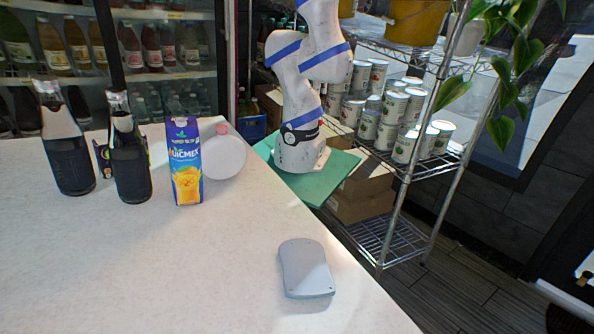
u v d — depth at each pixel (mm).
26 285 491
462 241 2007
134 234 577
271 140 1274
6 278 500
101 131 842
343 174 1126
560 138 1555
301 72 952
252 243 581
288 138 1063
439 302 1677
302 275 517
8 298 477
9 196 631
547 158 1605
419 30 1316
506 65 1087
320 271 527
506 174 1742
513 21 1090
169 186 690
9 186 653
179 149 574
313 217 650
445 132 1451
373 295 518
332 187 1059
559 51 4014
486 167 1796
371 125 1534
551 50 3987
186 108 2136
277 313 479
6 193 637
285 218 640
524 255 1799
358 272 551
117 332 442
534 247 1755
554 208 1647
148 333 443
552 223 1671
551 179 1619
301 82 1024
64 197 638
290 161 1096
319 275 520
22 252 535
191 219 617
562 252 1721
